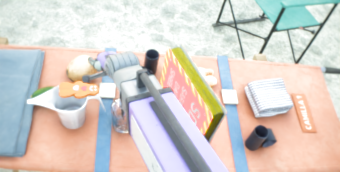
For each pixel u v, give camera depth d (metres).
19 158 1.079
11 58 1.310
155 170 0.558
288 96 1.360
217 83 1.423
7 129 1.119
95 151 1.147
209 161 0.523
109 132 1.202
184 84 1.112
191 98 1.094
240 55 2.301
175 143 0.547
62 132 1.174
